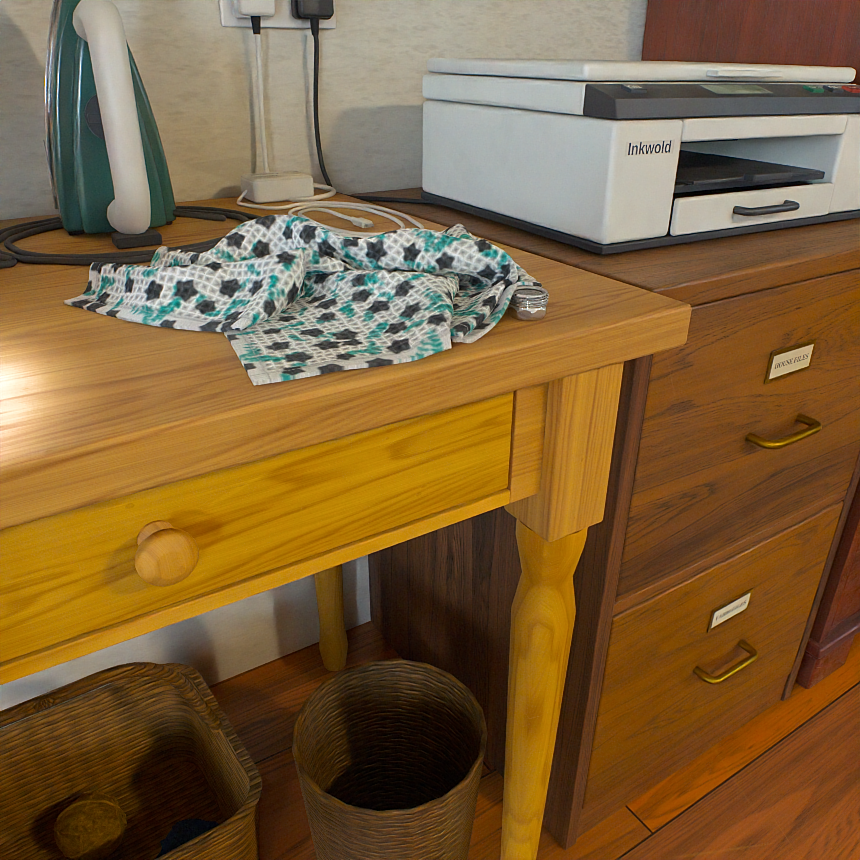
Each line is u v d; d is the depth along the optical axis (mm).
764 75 738
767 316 720
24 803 933
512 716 716
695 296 625
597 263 663
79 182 670
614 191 651
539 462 566
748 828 971
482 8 1014
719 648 956
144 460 345
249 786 835
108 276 511
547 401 546
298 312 484
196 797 998
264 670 1223
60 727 930
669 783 1034
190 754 1042
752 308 701
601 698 838
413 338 432
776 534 924
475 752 832
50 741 928
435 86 840
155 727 1014
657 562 786
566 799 910
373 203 940
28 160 796
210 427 357
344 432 401
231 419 362
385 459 480
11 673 398
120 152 615
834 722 1129
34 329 466
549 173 709
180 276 479
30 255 625
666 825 976
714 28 1050
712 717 1034
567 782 898
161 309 475
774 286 685
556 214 714
